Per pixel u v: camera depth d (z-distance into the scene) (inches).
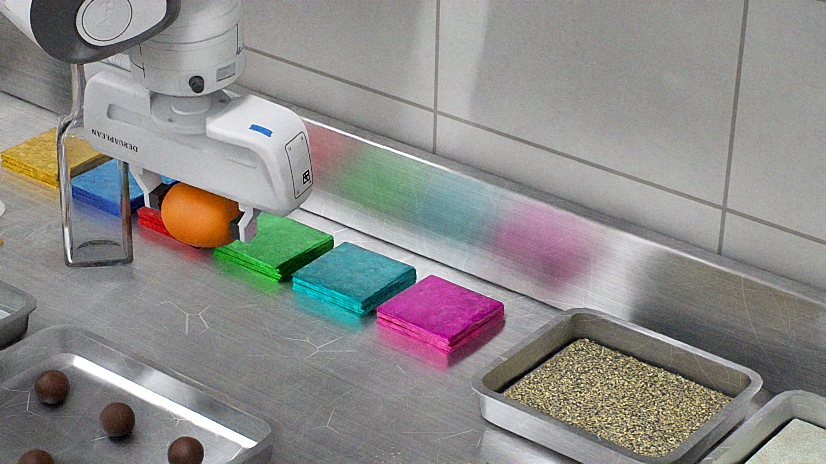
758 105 59.38
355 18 68.75
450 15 65.89
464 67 66.37
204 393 59.41
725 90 59.94
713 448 59.26
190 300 66.78
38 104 80.92
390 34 67.97
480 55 65.71
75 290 67.26
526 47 64.31
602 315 63.64
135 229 71.38
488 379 60.39
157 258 69.43
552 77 64.09
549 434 58.51
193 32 54.90
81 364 62.54
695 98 60.76
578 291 65.72
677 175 62.33
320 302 66.81
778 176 59.88
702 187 61.88
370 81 69.44
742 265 61.58
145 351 63.73
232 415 58.84
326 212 72.20
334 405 61.03
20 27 53.04
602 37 62.17
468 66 66.23
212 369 62.81
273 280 68.11
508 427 59.58
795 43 57.73
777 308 60.71
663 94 61.49
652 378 61.82
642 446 58.37
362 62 69.34
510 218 66.44
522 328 65.48
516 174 66.68
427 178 68.24
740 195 61.06
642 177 63.26
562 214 64.89
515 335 65.06
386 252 70.13
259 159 56.80
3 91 82.14
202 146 58.09
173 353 63.65
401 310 65.15
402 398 61.46
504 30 64.64
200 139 57.98
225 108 57.50
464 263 68.64
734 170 60.85
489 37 65.16
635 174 63.40
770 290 60.62
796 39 57.66
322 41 70.22
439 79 67.30
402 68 68.22
